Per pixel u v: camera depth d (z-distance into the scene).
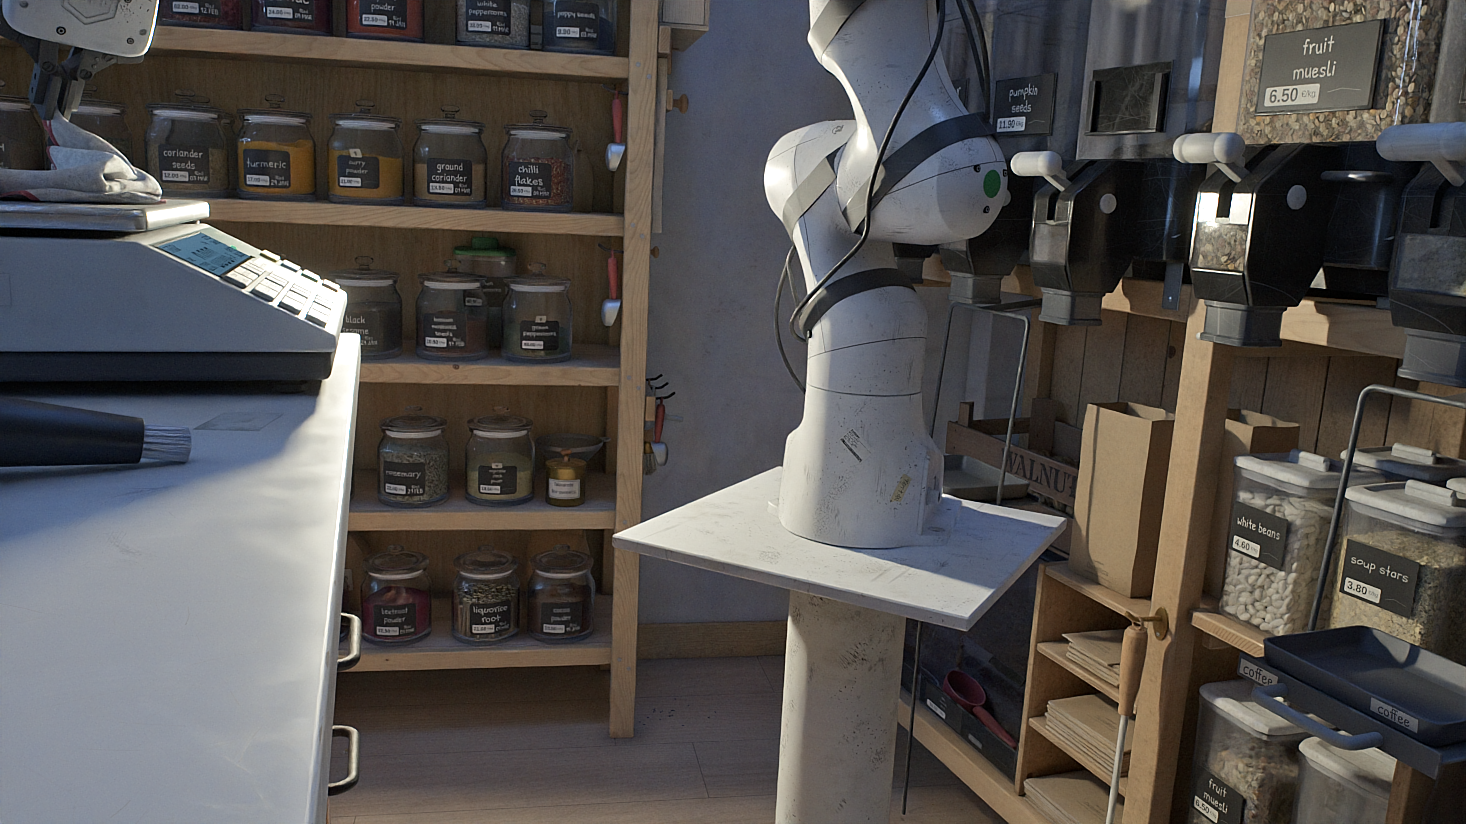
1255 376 1.699
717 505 1.120
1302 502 1.154
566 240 2.135
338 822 1.704
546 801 1.794
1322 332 1.057
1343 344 1.036
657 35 1.779
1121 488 1.379
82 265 0.747
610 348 2.129
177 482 0.574
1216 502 1.392
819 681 1.049
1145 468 1.345
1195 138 0.993
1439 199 0.824
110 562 0.453
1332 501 1.167
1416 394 0.906
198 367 0.786
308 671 0.362
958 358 2.362
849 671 1.040
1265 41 1.072
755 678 2.294
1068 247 1.223
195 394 0.802
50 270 0.741
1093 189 1.219
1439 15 0.930
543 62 1.778
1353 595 1.069
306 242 2.050
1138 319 1.937
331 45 1.717
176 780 0.293
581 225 1.841
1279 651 0.933
